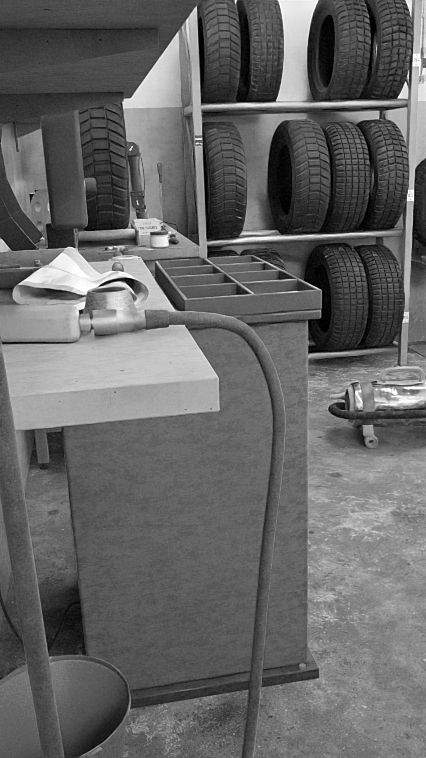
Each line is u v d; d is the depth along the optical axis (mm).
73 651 1822
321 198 3687
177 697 1634
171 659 1625
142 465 1476
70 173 1316
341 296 3855
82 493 1469
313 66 3962
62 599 2045
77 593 2070
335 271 3876
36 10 503
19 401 536
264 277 1694
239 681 1655
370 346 4146
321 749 1491
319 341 4185
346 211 3771
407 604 1961
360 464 2864
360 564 2168
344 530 2363
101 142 2607
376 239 4326
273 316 1415
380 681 1681
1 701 1362
